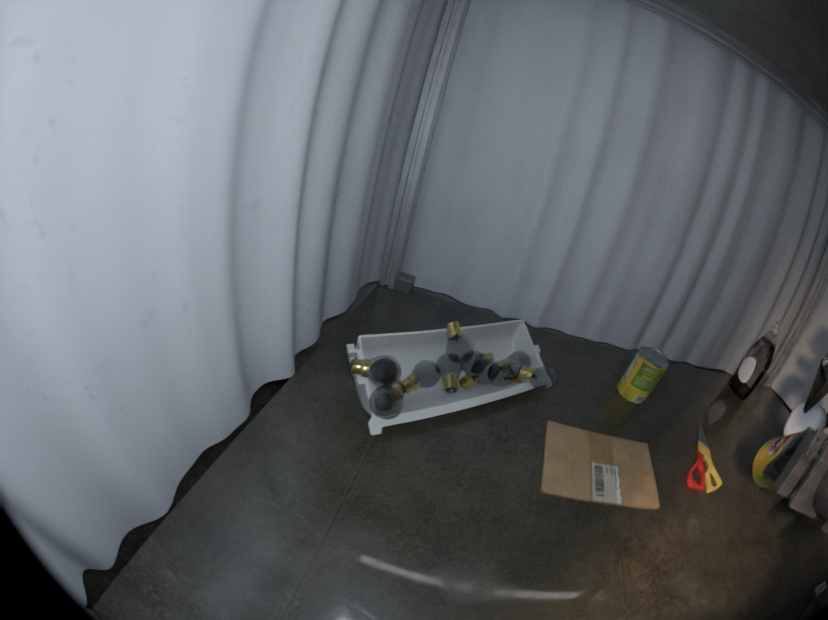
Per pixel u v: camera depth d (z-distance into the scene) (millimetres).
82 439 85
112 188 130
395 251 745
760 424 481
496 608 176
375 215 693
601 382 610
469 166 720
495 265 771
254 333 356
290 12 243
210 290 244
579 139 661
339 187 493
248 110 248
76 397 89
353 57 371
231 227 263
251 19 190
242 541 176
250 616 97
